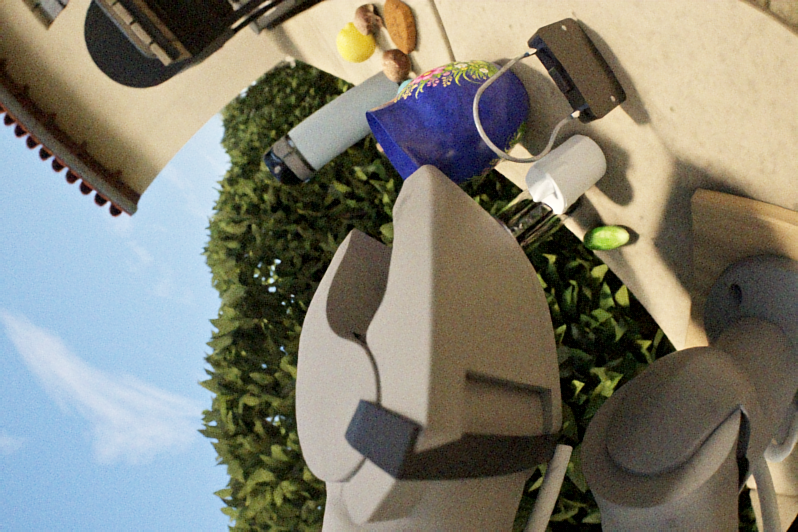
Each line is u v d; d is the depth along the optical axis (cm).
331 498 6.4
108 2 18.4
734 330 5.0
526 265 10.9
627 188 14.1
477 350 6.0
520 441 5.6
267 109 130.5
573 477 22.9
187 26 45.2
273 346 62.5
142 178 221.8
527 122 18.8
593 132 14.3
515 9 12.1
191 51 48.3
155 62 47.3
